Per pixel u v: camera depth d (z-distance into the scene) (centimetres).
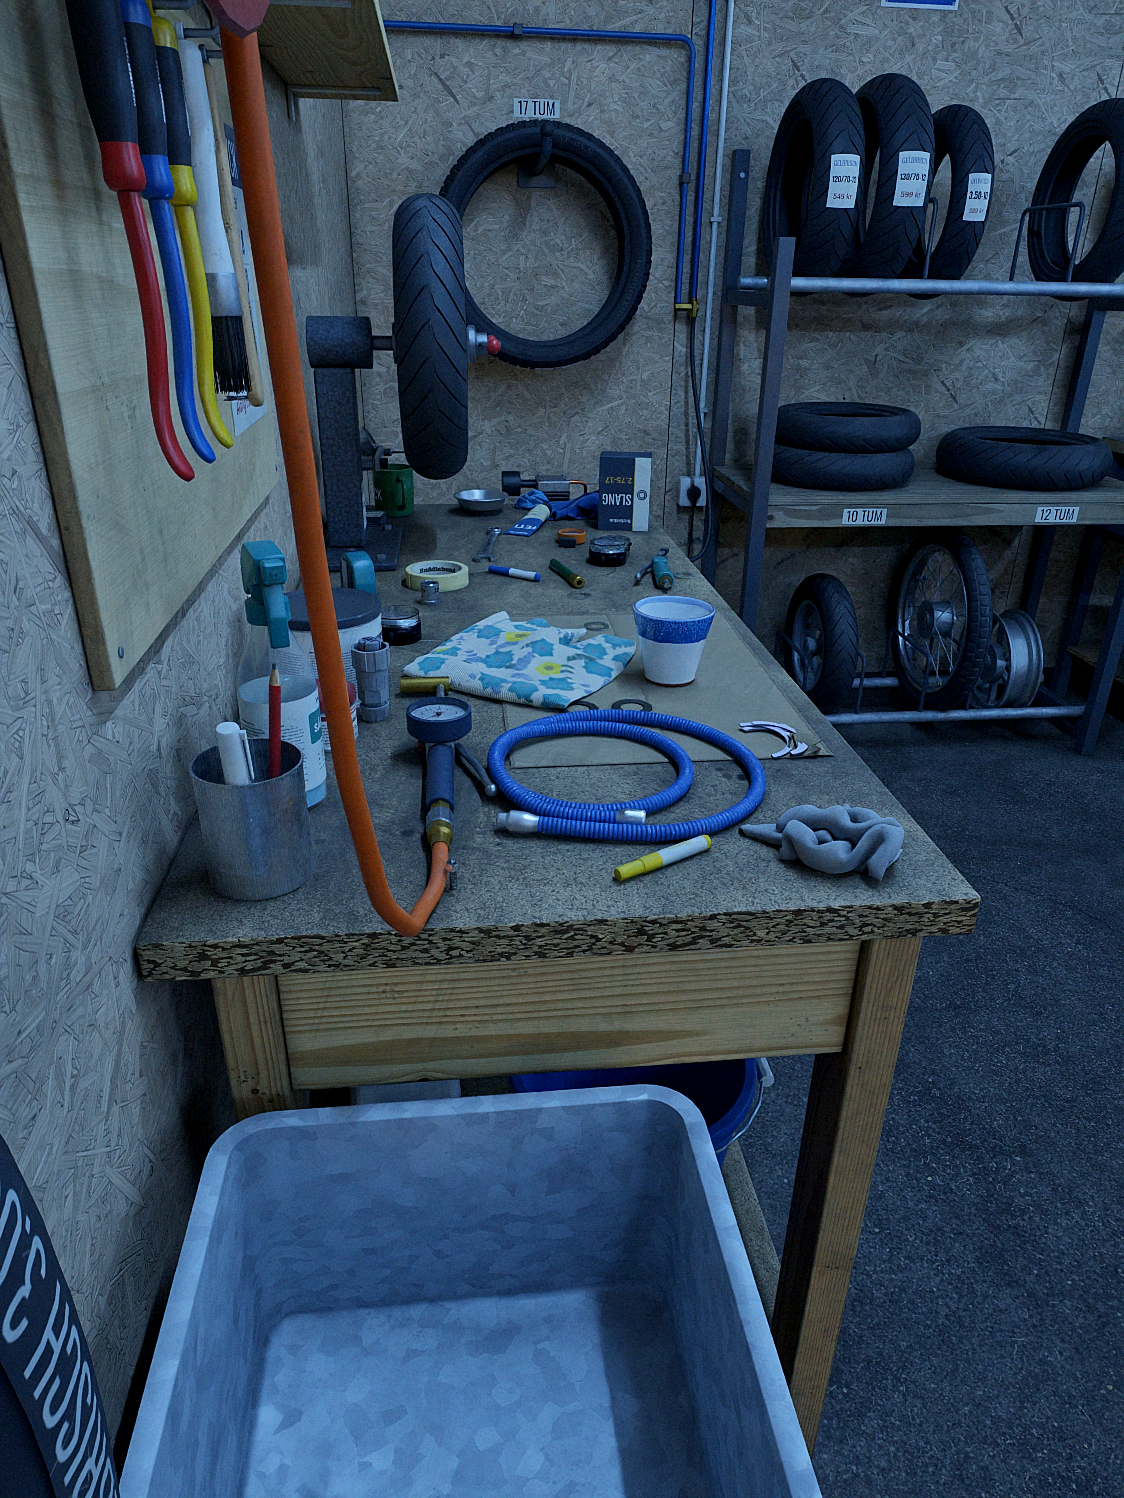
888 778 290.7
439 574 156.1
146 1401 55.5
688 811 89.0
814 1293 99.6
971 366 300.3
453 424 145.7
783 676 119.6
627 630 133.8
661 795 88.5
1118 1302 142.2
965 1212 155.5
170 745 82.4
